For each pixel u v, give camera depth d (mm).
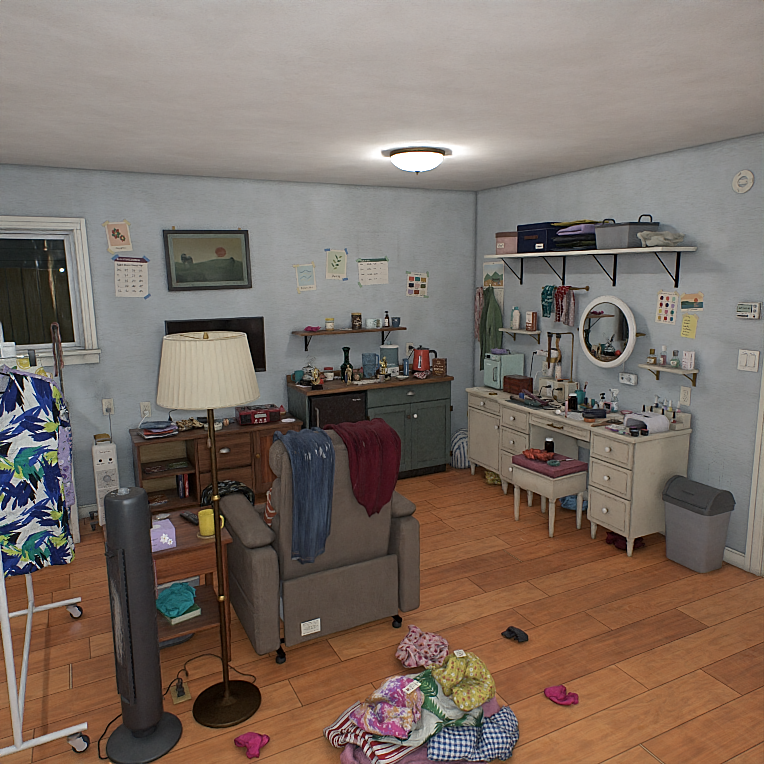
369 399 4966
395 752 2164
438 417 5301
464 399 5961
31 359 2358
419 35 1881
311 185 4969
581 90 2493
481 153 3805
